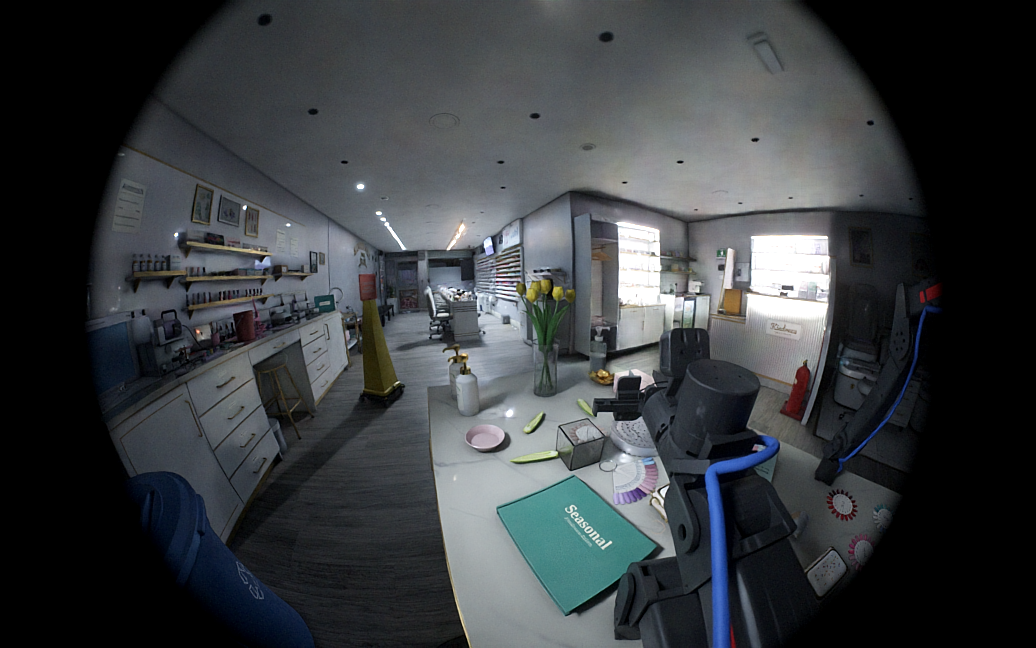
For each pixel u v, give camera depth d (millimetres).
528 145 1967
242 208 1163
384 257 8836
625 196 3289
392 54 712
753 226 2901
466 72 977
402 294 9362
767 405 1507
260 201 1431
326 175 1918
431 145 1836
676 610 76
